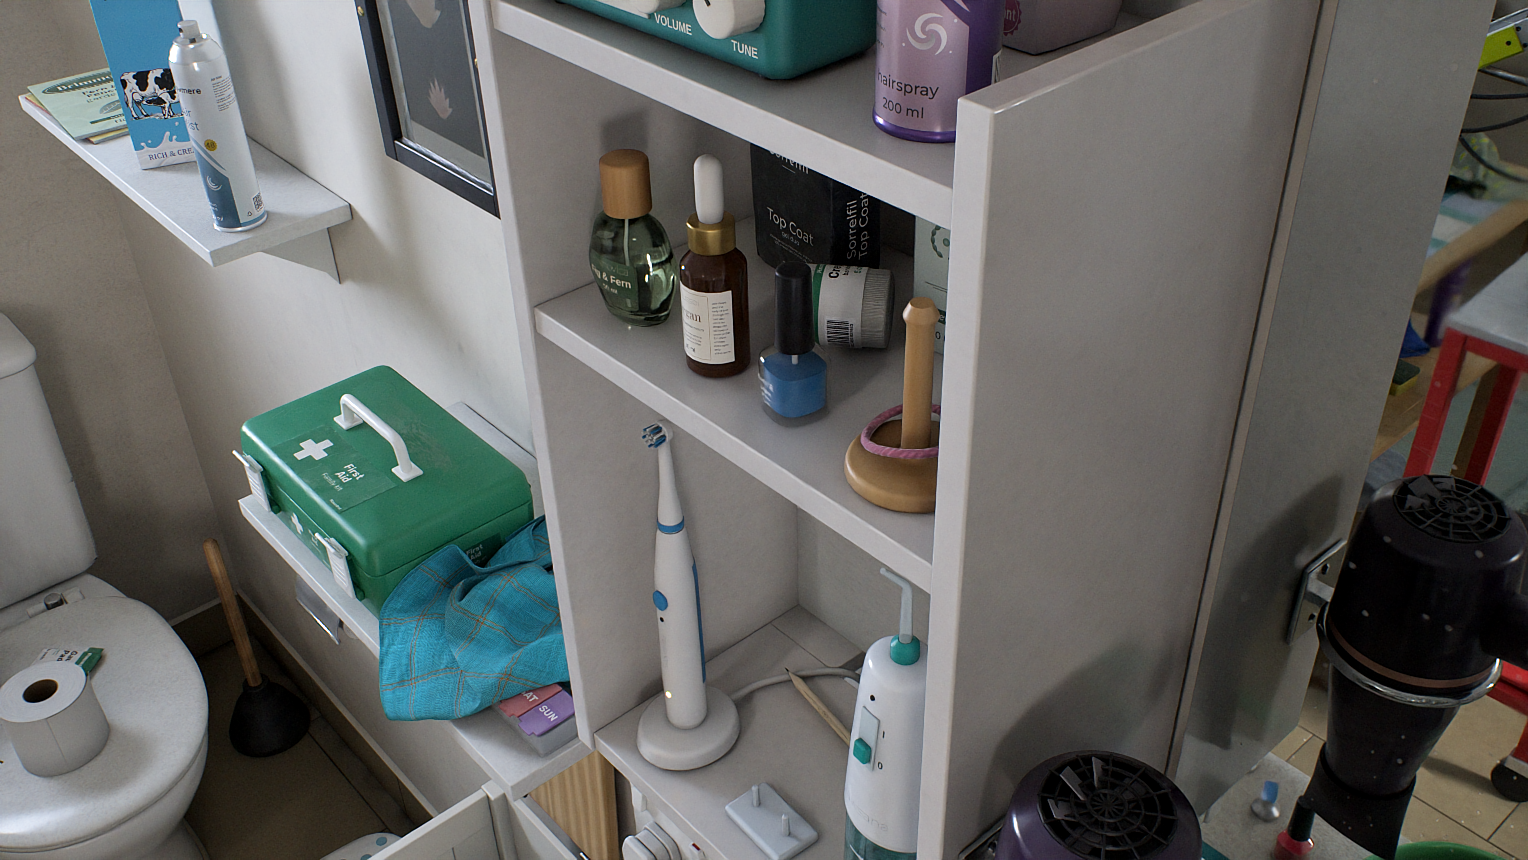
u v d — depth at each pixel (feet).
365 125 4.367
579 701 3.098
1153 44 1.624
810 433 2.166
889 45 1.653
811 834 2.866
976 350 1.647
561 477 2.737
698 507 3.055
